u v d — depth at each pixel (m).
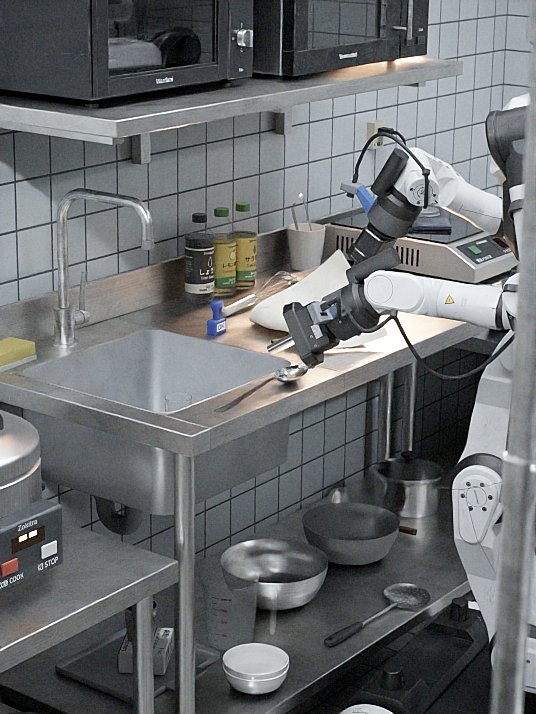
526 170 1.122
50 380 3.105
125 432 2.805
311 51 3.150
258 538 3.920
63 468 3.006
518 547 1.198
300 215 3.920
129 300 3.418
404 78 3.341
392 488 4.041
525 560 1.202
